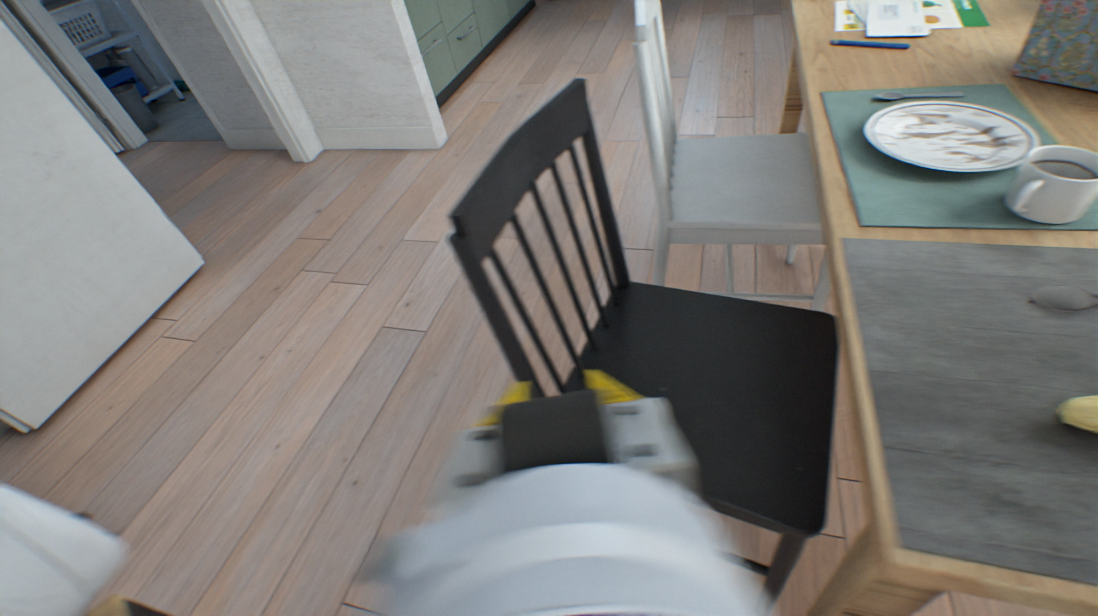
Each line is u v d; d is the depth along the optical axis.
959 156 0.692
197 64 2.664
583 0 4.271
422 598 0.104
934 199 0.641
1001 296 0.521
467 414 1.421
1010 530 0.369
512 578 0.093
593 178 0.871
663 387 0.852
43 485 1.454
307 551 1.205
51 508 0.316
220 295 1.993
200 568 1.212
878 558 0.383
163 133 3.395
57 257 1.635
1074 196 0.549
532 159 0.693
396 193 2.374
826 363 0.840
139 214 1.882
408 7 2.570
